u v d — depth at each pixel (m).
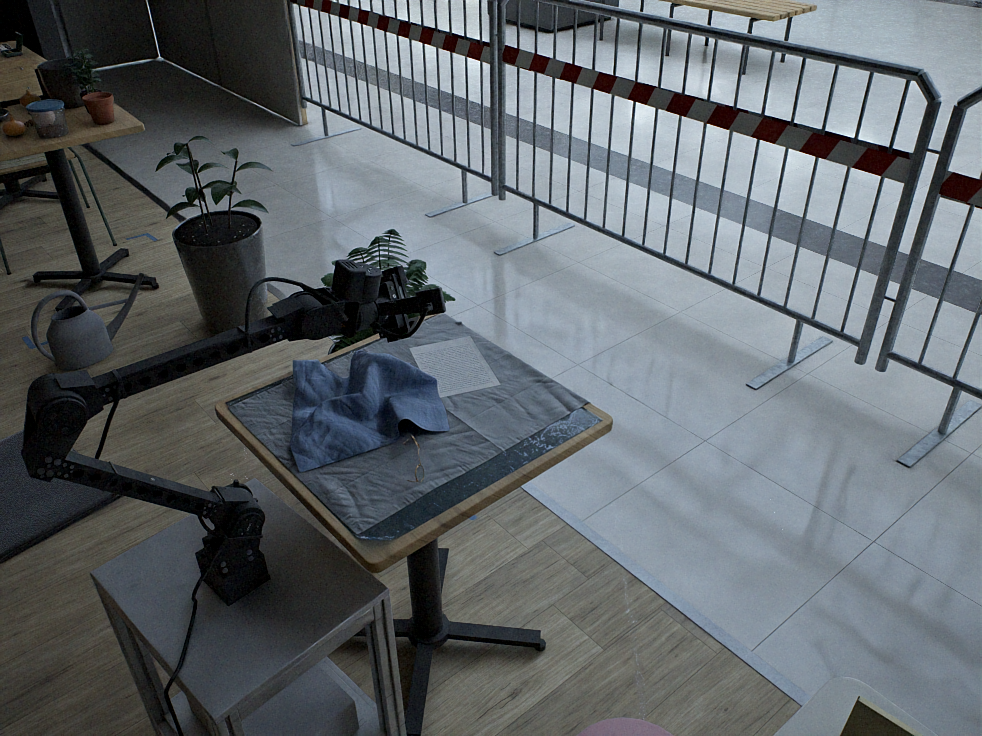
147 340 3.371
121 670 2.089
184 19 6.378
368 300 1.398
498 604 2.240
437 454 1.613
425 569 1.944
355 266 1.382
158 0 6.638
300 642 1.437
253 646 1.432
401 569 2.347
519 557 2.377
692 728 1.934
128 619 1.490
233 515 1.442
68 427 1.182
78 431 1.193
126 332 3.424
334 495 1.522
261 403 1.759
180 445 2.816
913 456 2.698
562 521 2.492
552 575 2.320
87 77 3.308
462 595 2.267
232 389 3.080
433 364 1.869
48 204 4.534
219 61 6.165
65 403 1.163
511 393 1.774
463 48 3.978
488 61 3.873
